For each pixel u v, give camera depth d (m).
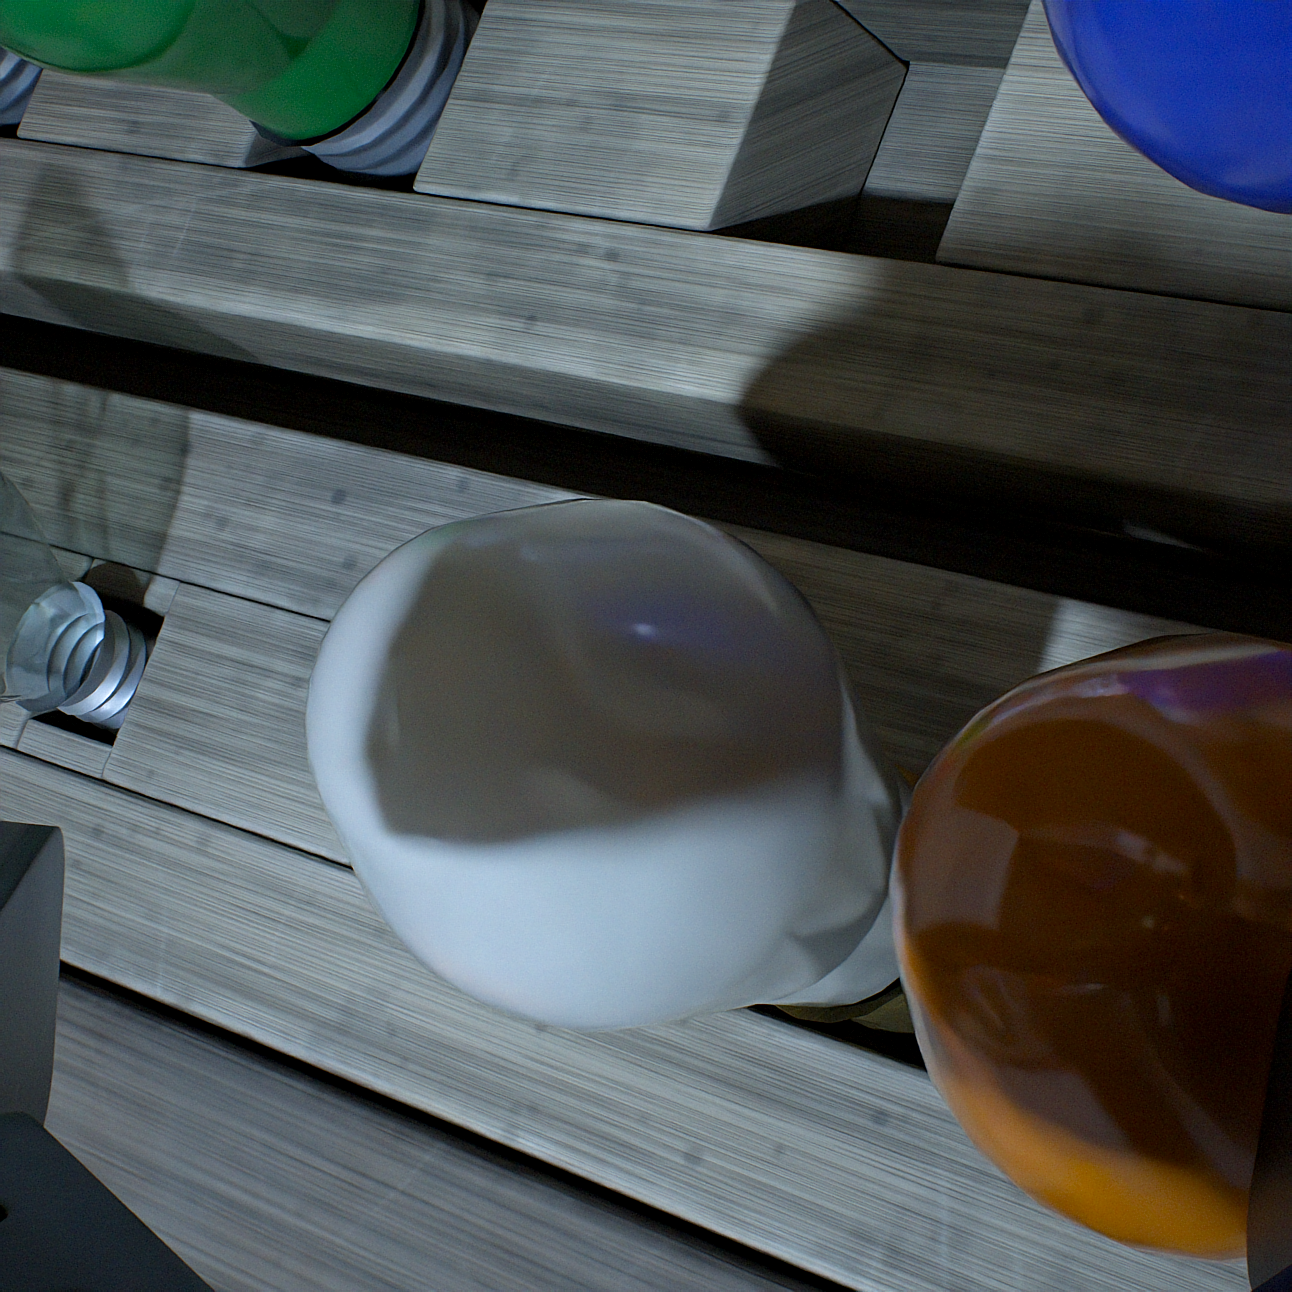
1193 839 0.208
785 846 0.259
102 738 0.404
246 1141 0.383
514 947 0.257
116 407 0.403
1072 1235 0.283
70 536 0.400
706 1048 0.314
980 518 0.343
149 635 0.392
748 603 0.261
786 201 0.355
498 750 0.248
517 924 0.256
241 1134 0.384
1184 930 0.207
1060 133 0.321
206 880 0.364
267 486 0.381
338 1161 0.373
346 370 0.397
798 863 0.260
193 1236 0.383
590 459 0.388
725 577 0.262
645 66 0.360
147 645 0.391
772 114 0.351
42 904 0.199
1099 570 0.338
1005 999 0.212
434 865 0.254
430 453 0.405
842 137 0.360
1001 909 0.212
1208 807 0.209
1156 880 0.207
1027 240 0.319
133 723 0.382
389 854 0.256
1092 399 0.307
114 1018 0.404
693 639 0.255
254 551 0.379
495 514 0.263
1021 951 0.211
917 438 0.319
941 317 0.321
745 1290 0.333
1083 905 0.209
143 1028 0.401
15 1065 0.196
